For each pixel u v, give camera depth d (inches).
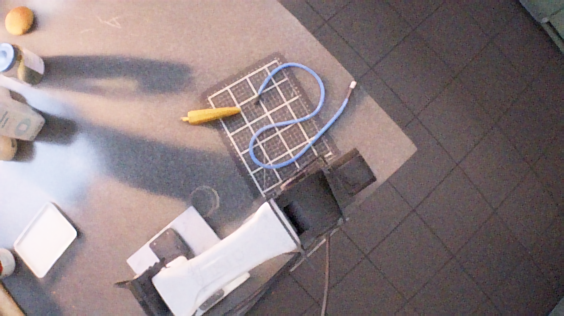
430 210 74.69
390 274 73.82
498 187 75.21
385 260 73.97
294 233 20.23
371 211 74.49
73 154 38.53
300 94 39.19
